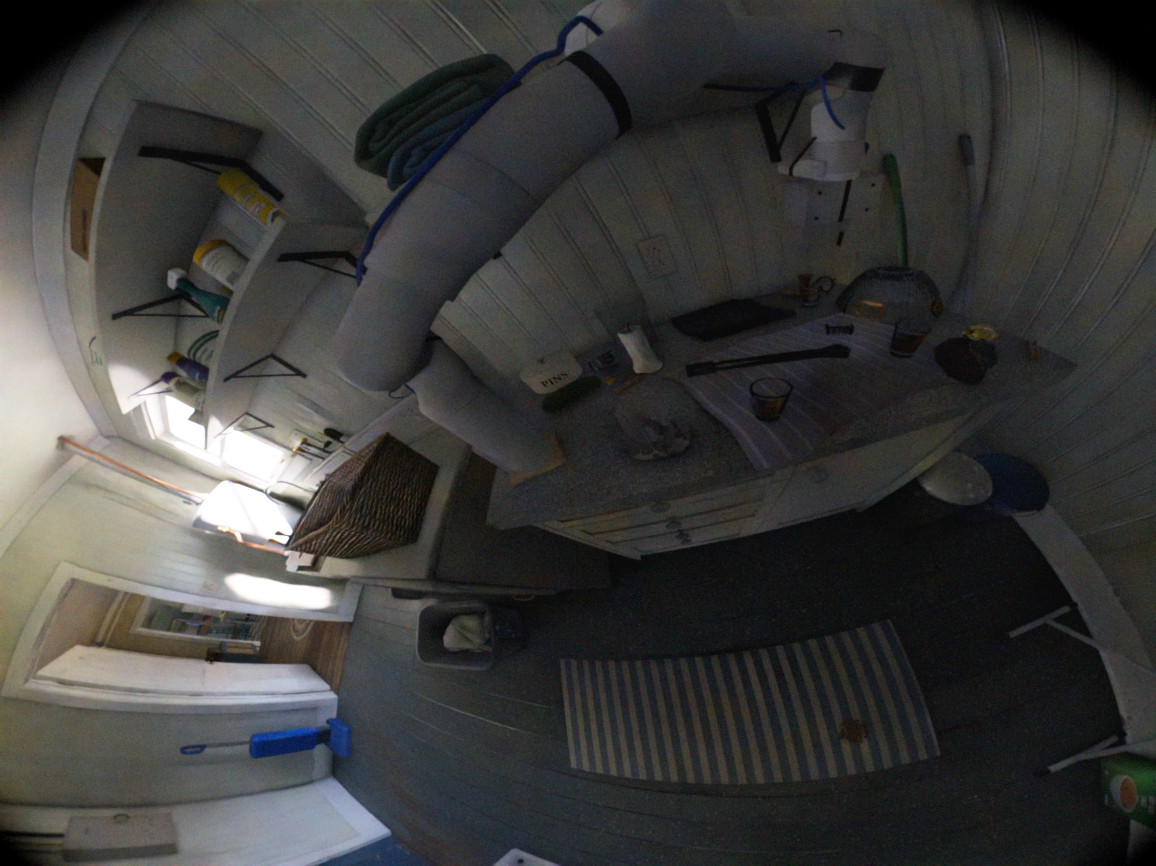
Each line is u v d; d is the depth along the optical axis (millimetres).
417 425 767
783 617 658
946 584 423
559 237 385
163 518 757
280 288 288
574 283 491
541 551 690
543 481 390
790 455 236
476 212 104
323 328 492
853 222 176
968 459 381
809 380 280
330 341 534
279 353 520
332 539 362
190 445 857
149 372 320
